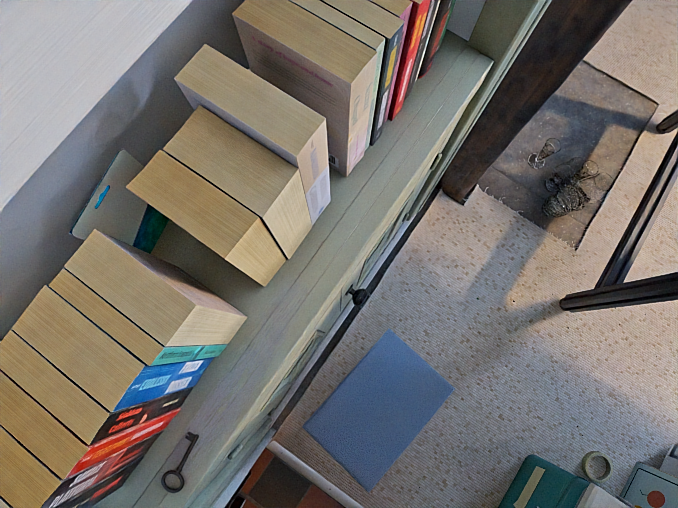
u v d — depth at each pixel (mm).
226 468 727
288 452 1293
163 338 304
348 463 1284
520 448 1296
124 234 433
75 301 310
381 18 345
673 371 1350
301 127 322
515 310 1396
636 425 1311
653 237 1456
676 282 896
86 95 70
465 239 1453
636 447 1296
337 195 518
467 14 535
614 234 1458
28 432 289
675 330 1381
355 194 519
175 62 435
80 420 291
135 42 72
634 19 1672
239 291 491
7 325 442
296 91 401
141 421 363
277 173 334
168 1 73
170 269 413
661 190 1270
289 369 690
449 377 1346
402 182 523
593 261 1436
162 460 448
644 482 1216
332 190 520
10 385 296
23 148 65
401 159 530
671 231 1461
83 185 423
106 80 72
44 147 68
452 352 1365
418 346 1369
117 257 318
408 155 531
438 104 548
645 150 1534
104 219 392
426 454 1293
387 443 1298
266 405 706
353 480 1275
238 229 324
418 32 398
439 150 750
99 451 311
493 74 590
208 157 337
